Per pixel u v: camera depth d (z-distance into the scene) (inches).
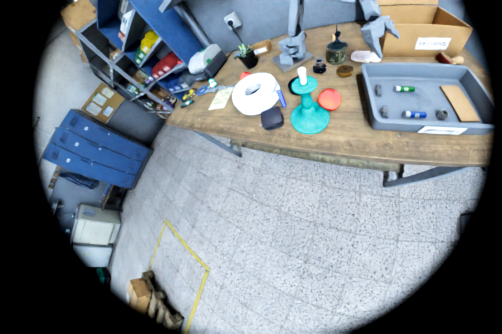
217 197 46.12
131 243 45.85
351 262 19.72
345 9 18.62
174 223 45.62
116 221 57.97
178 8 26.90
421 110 7.16
